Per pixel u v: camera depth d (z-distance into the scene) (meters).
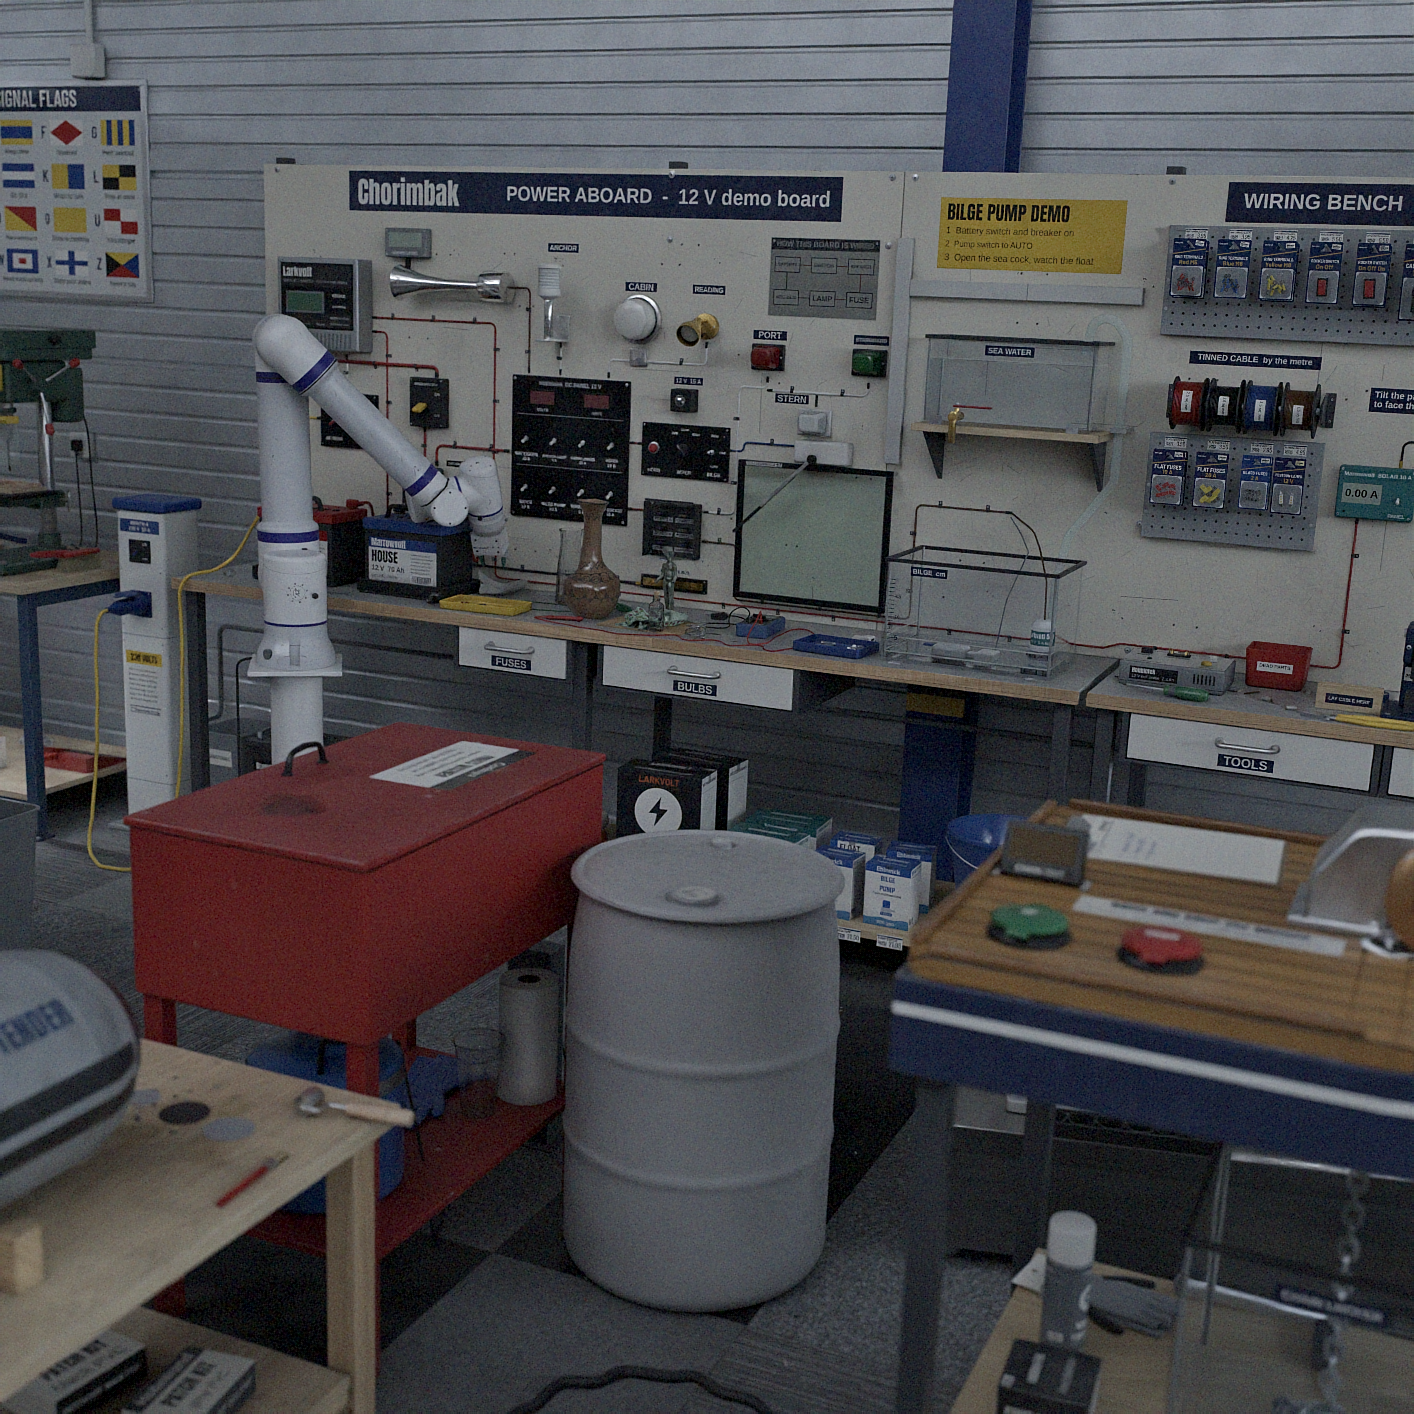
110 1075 2.172
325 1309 2.986
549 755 3.206
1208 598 4.282
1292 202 4.033
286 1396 2.521
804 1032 2.943
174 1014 2.835
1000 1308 3.075
